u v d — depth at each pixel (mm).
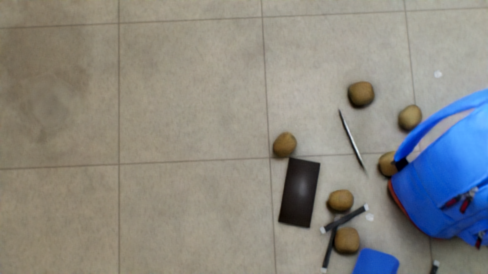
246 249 1477
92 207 1501
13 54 1585
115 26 1600
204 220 1492
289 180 1504
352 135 1534
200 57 1580
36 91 1564
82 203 1503
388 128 1537
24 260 1475
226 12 1606
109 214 1497
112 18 1604
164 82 1567
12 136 1540
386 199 1500
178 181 1513
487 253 1471
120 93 1561
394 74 1567
